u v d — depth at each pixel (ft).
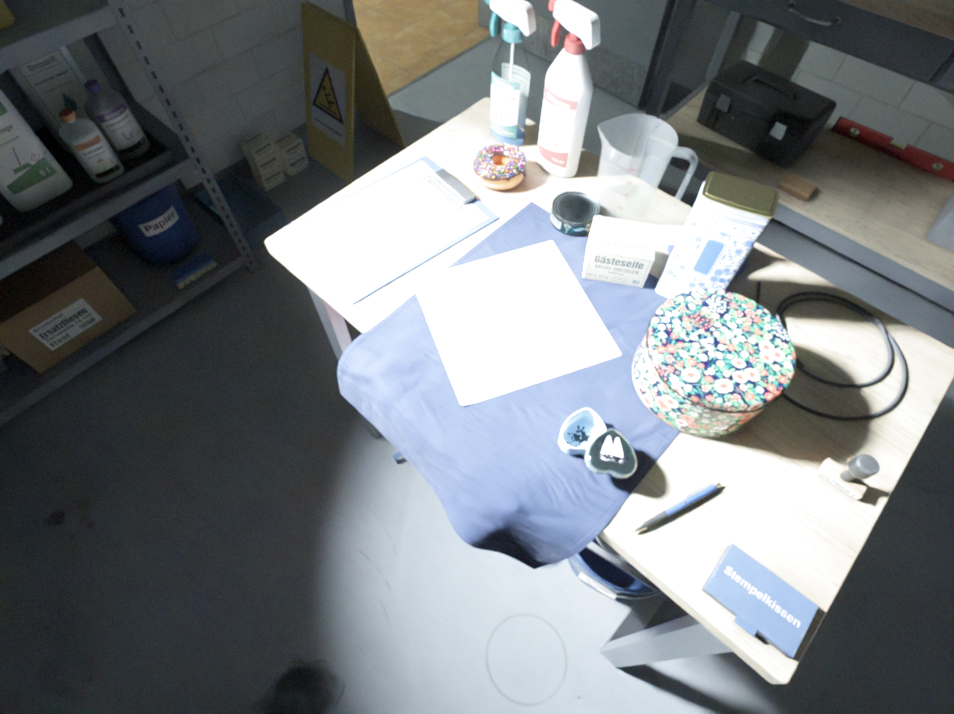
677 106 7.154
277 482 5.261
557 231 3.157
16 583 4.793
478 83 8.798
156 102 6.123
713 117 6.644
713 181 2.398
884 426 2.480
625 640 3.774
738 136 6.570
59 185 4.880
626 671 4.381
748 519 2.264
